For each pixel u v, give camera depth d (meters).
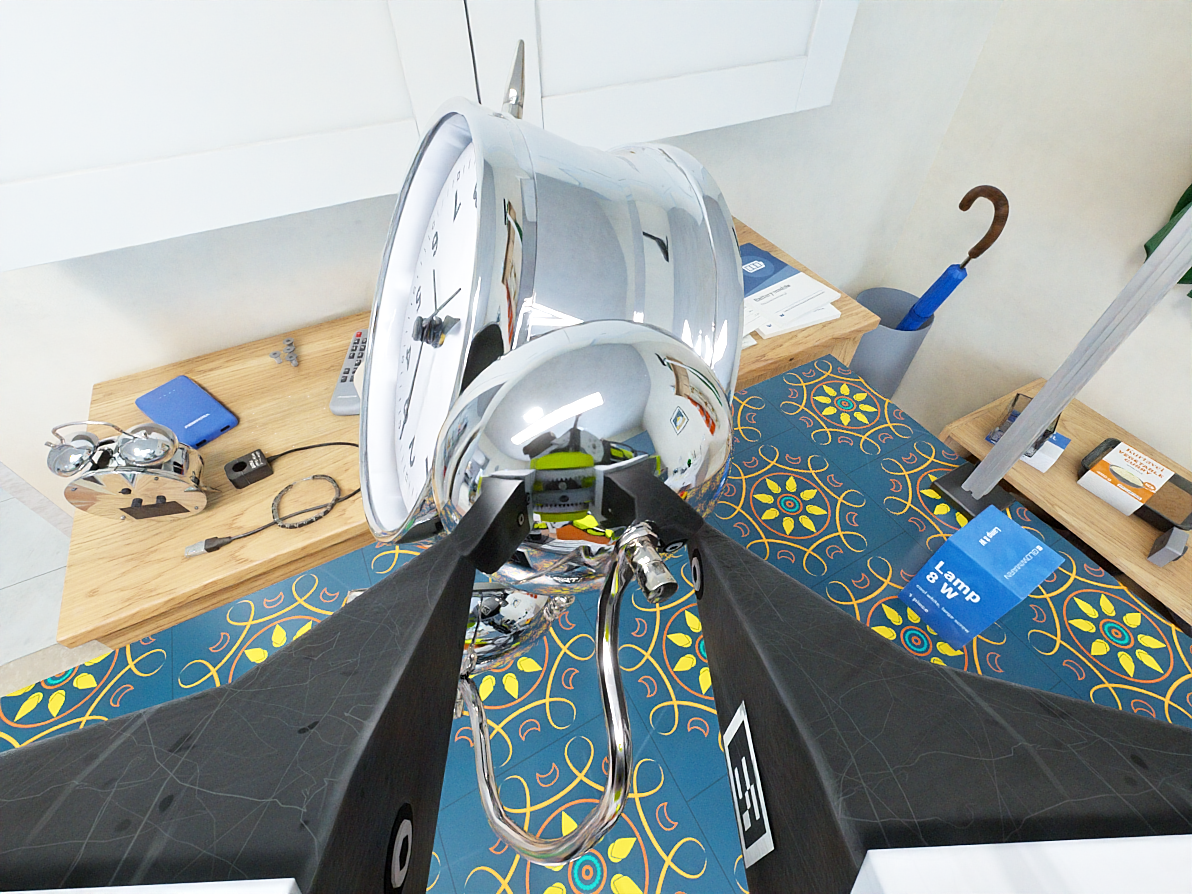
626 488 0.069
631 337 0.072
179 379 0.757
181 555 0.592
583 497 0.068
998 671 0.472
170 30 0.449
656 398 0.069
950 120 1.316
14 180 0.462
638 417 0.068
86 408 0.810
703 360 0.080
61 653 1.294
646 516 0.073
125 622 0.554
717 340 0.101
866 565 0.540
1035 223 1.233
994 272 1.347
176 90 0.474
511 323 0.087
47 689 0.455
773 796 0.056
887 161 1.304
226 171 0.522
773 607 0.069
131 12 0.432
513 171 0.092
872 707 0.052
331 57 0.510
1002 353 1.397
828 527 0.569
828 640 0.062
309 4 0.479
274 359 0.812
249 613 0.500
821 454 0.636
